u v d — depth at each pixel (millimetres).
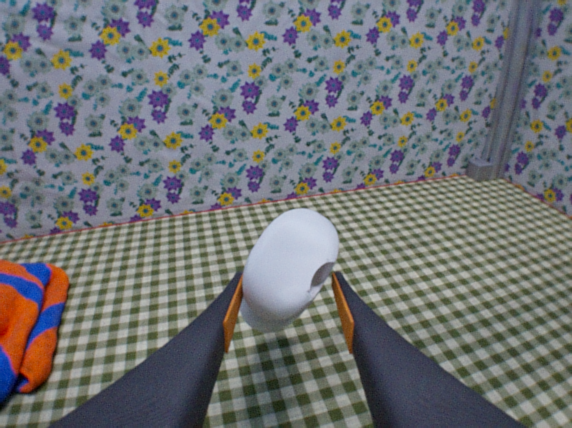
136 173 551
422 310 400
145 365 88
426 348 353
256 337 373
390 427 70
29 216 532
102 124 500
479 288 428
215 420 291
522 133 654
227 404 304
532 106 618
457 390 76
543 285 425
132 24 446
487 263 471
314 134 601
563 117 557
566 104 546
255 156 593
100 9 424
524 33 563
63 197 535
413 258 487
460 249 502
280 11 489
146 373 84
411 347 97
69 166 515
